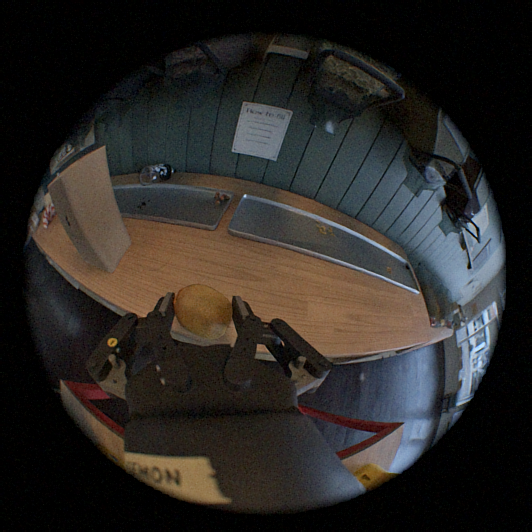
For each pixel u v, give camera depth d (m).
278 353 0.106
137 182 0.378
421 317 0.352
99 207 0.122
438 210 0.345
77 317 0.589
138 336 0.075
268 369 0.070
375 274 0.360
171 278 0.234
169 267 0.243
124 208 0.289
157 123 0.255
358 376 1.022
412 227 0.486
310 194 0.505
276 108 0.259
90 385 0.125
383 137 0.244
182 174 0.447
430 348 1.383
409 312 0.343
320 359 0.079
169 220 0.289
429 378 1.019
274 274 0.291
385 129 0.215
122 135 0.232
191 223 0.295
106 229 0.156
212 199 0.376
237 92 0.211
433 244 0.505
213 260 0.275
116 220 0.176
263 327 0.113
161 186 0.370
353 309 0.291
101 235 0.147
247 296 0.253
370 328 0.274
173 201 0.341
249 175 0.471
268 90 0.206
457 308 0.673
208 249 0.285
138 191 0.342
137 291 0.201
